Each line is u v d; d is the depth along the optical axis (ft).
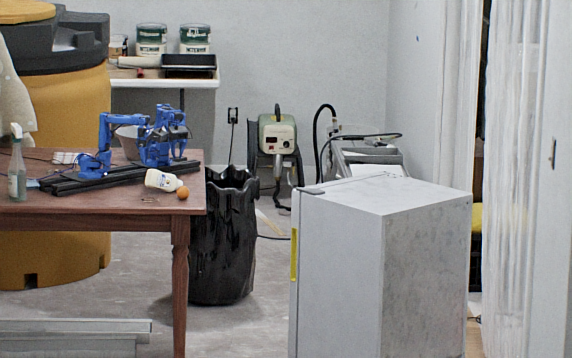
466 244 20.039
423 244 19.487
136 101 31.126
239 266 24.195
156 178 20.734
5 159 22.433
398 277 19.289
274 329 23.538
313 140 30.509
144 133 20.579
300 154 30.372
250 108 31.280
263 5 30.839
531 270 18.007
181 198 20.564
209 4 30.778
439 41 24.473
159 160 21.487
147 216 20.488
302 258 19.966
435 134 24.776
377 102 31.391
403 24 28.939
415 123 27.315
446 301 19.978
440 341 20.042
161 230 20.539
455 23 24.224
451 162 24.710
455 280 20.022
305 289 20.006
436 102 25.058
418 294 19.594
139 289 25.160
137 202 20.425
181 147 21.014
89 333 22.769
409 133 28.032
